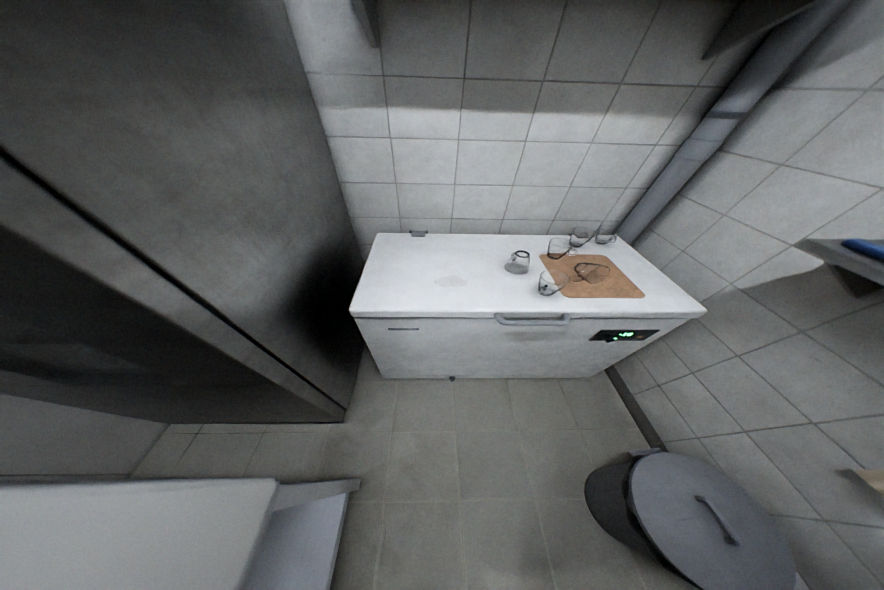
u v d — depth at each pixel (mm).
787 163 739
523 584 851
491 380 1437
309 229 807
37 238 252
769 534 681
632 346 1064
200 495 294
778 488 750
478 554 903
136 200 333
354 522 960
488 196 1140
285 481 1052
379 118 883
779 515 748
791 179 730
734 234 866
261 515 402
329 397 1000
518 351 1092
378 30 708
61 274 289
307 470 1084
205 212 435
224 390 693
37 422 800
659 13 688
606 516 893
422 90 820
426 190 1111
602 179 1080
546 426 1249
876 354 588
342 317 1119
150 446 1125
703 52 754
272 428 1210
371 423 1239
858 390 612
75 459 887
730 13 690
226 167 478
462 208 1190
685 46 742
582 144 963
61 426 852
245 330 532
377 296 829
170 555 260
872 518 591
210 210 445
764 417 783
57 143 262
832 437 651
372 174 1049
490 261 1011
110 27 304
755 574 622
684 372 1031
